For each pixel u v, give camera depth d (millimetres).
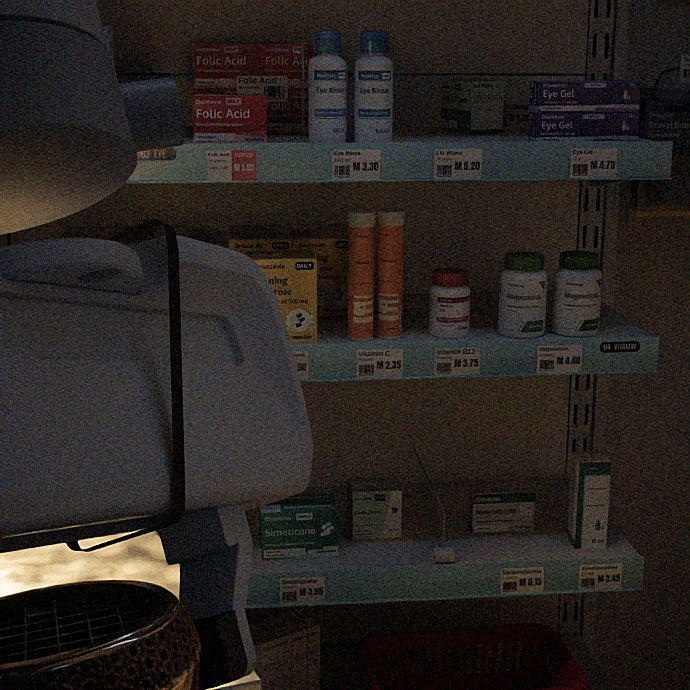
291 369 382
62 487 277
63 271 292
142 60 1545
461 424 1713
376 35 1329
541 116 1356
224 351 364
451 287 1402
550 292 1665
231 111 1338
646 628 1856
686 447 1790
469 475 1733
